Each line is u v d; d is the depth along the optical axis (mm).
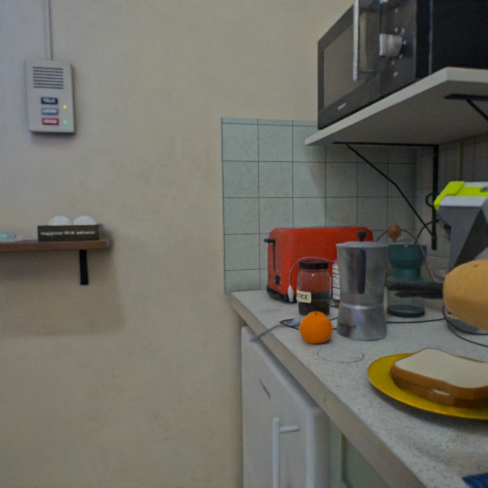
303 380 615
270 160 1216
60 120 1054
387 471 395
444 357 546
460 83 640
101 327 1141
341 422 491
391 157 1305
